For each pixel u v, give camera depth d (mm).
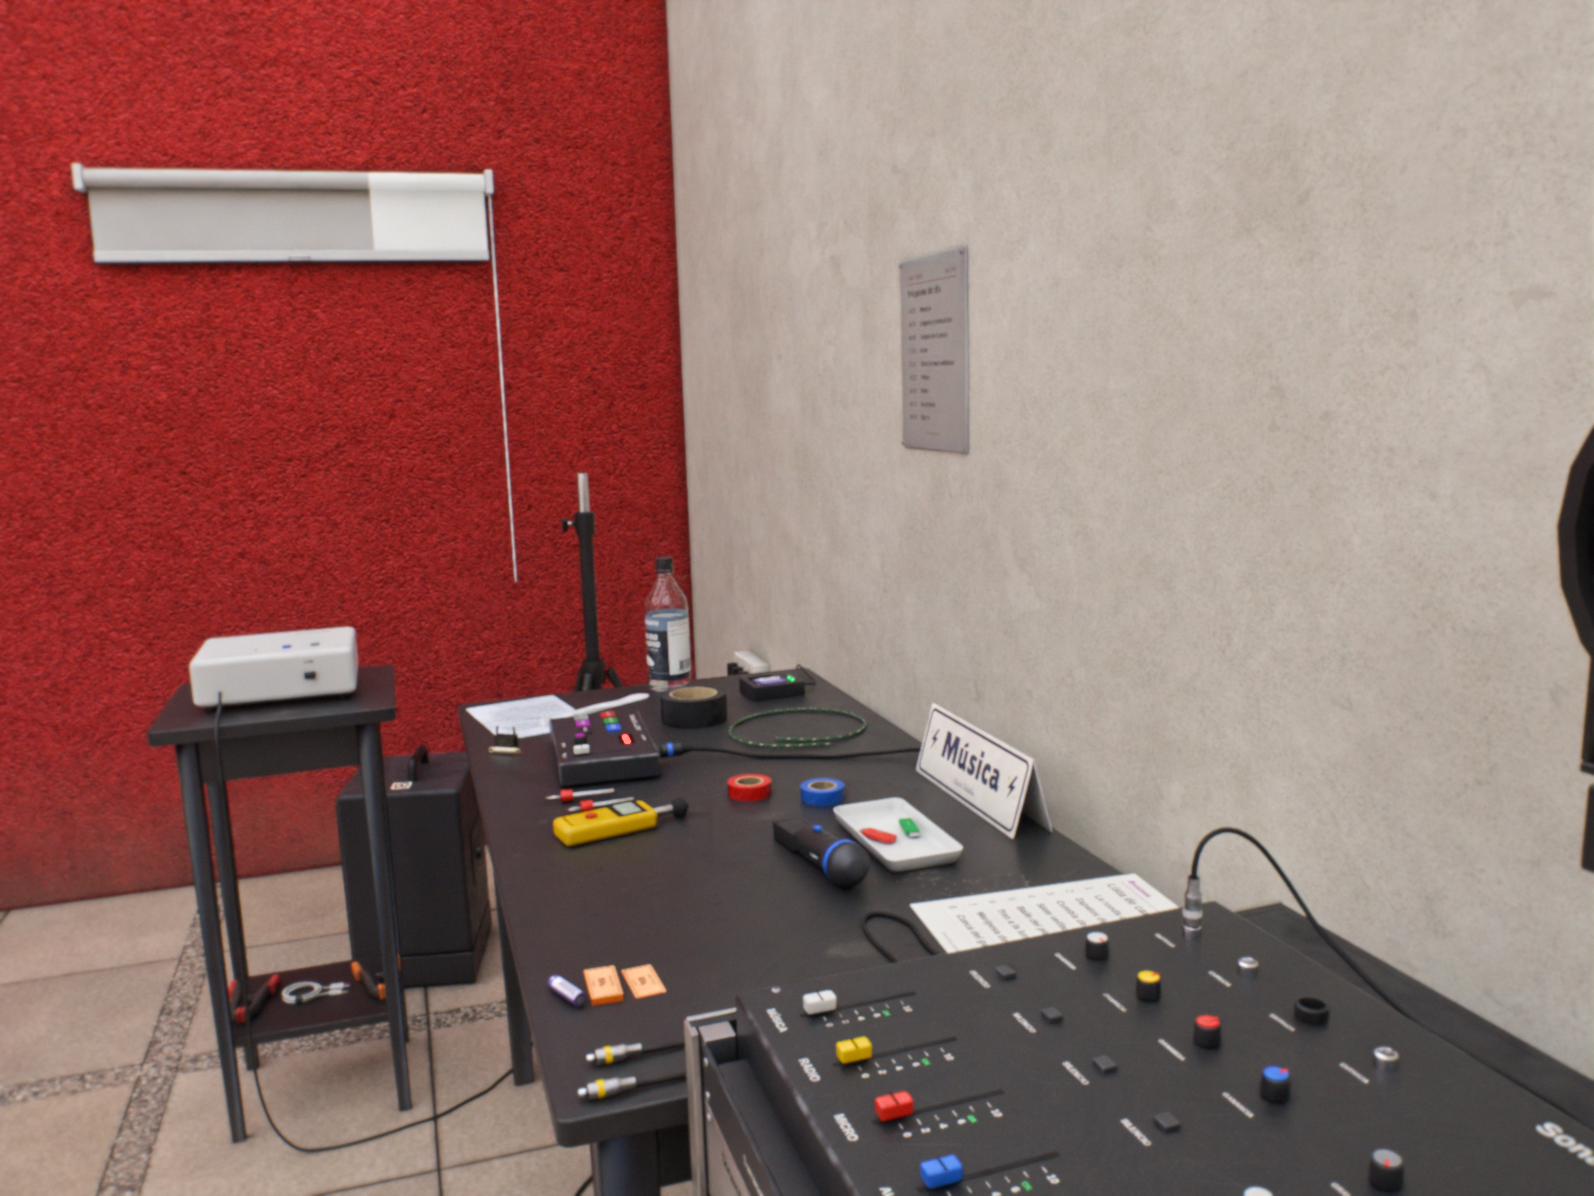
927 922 1305
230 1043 2148
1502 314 942
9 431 3034
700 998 1159
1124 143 1398
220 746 2066
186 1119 2257
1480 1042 859
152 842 3301
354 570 3359
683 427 3595
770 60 2572
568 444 3494
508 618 3518
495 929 3038
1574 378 888
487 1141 2175
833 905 1357
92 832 3247
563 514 3522
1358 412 1094
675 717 2071
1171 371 1352
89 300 3046
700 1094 917
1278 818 1244
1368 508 1093
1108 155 1430
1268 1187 663
